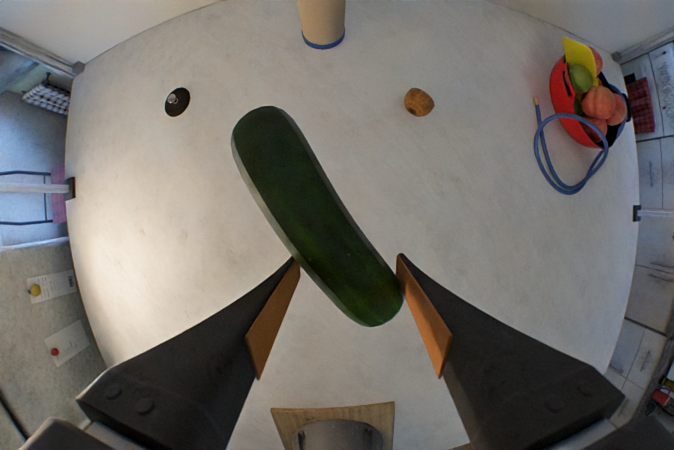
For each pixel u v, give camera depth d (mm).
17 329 239
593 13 271
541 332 466
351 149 404
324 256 119
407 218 420
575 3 269
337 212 125
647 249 765
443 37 381
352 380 455
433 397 470
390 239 424
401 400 467
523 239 434
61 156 706
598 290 465
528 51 385
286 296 110
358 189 412
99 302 419
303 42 377
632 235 454
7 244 424
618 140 416
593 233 443
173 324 430
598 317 478
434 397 471
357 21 374
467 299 443
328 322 437
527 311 455
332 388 456
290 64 382
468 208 422
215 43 368
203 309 428
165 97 376
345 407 459
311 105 393
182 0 308
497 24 376
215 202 406
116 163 386
